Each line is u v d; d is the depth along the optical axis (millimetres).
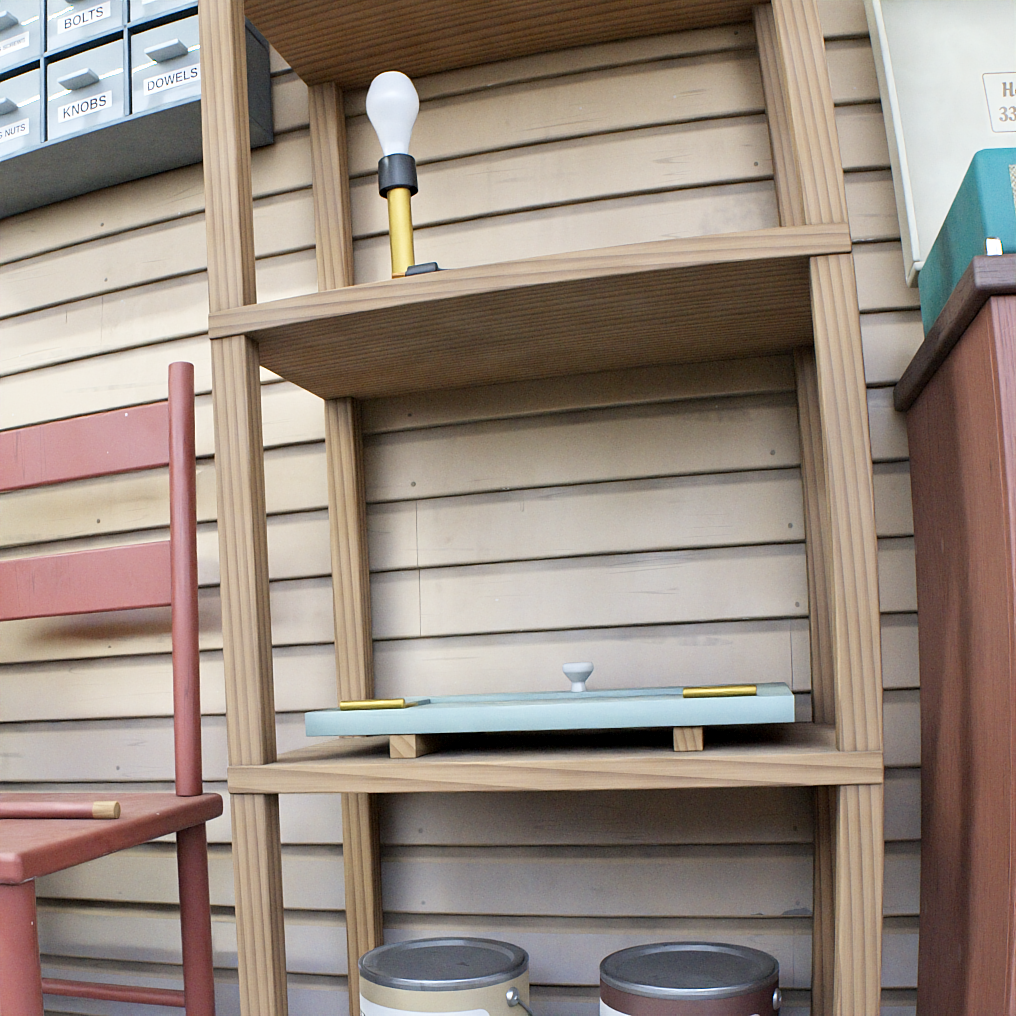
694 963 1019
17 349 1470
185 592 1223
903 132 990
